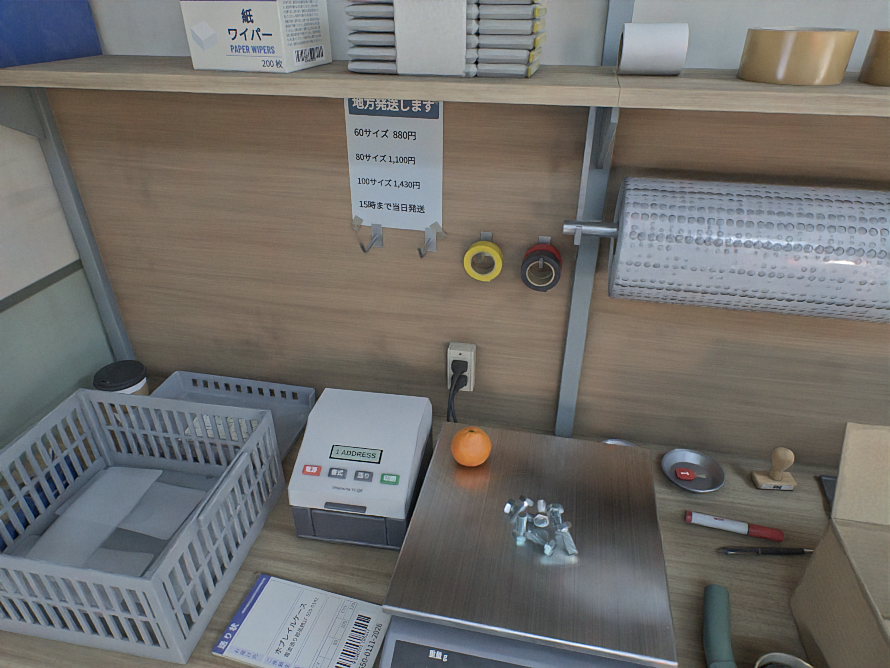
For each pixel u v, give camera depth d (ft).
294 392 3.786
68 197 3.297
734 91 1.791
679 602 2.528
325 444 2.759
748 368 3.028
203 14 2.152
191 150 3.052
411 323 3.321
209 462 3.240
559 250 2.912
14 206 3.097
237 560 2.647
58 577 2.113
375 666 2.288
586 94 1.881
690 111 2.473
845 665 2.043
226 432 2.968
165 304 3.630
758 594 2.561
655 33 2.014
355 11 2.044
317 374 3.665
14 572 2.152
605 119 2.281
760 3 2.271
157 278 3.538
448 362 3.298
